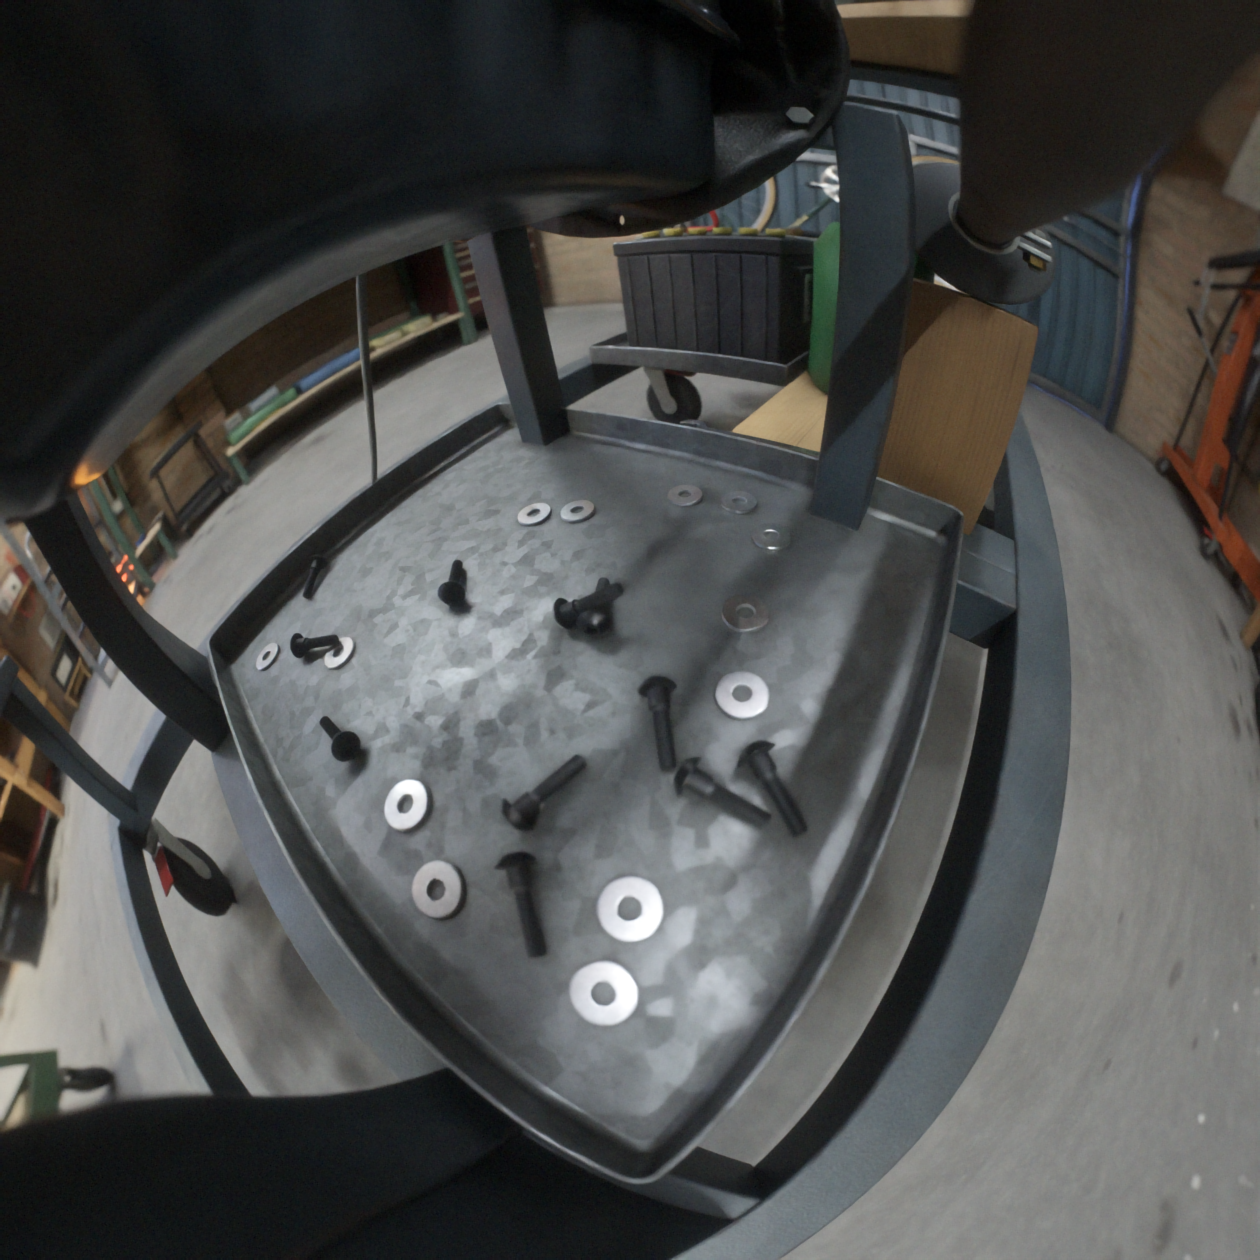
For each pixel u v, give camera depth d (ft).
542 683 0.741
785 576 0.839
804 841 0.540
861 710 0.648
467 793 0.628
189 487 4.020
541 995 0.444
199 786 1.376
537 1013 0.429
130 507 2.817
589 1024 0.419
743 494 1.007
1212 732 0.844
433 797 0.627
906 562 0.837
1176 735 0.978
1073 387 3.280
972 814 0.601
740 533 0.931
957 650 1.474
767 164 0.377
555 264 6.529
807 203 3.672
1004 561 0.845
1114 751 1.076
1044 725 0.593
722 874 0.528
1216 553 1.683
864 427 0.720
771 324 1.377
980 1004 0.355
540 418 1.225
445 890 0.535
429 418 3.634
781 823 0.560
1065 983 0.640
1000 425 0.665
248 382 4.159
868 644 0.722
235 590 2.372
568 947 0.484
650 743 0.656
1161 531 1.877
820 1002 0.867
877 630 0.738
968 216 0.226
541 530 1.011
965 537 0.904
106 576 0.337
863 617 0.759
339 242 0.176
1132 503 2.101
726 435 1.036
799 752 0.620
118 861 0.456
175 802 1.308
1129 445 3.015
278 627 0.937
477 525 1.063
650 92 0.196
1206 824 0.599
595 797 0.611
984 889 0.462
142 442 2.606
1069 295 2.215
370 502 1.170
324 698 0.770
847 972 0.905
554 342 4.915
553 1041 0.404
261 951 0.932
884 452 0.903
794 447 1.054
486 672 0.768
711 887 0.519
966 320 0.549
